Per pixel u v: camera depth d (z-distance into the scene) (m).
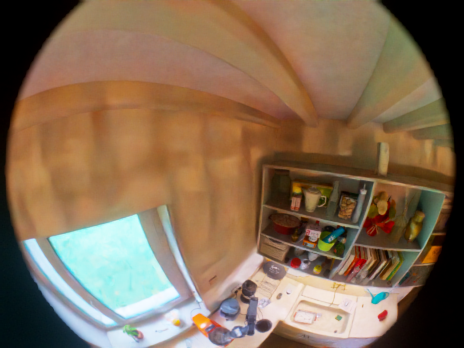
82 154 0.215
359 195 0.617
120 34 0.074
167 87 0.342
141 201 0.395
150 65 0.210
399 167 0.375
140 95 0.284
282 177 1.176
